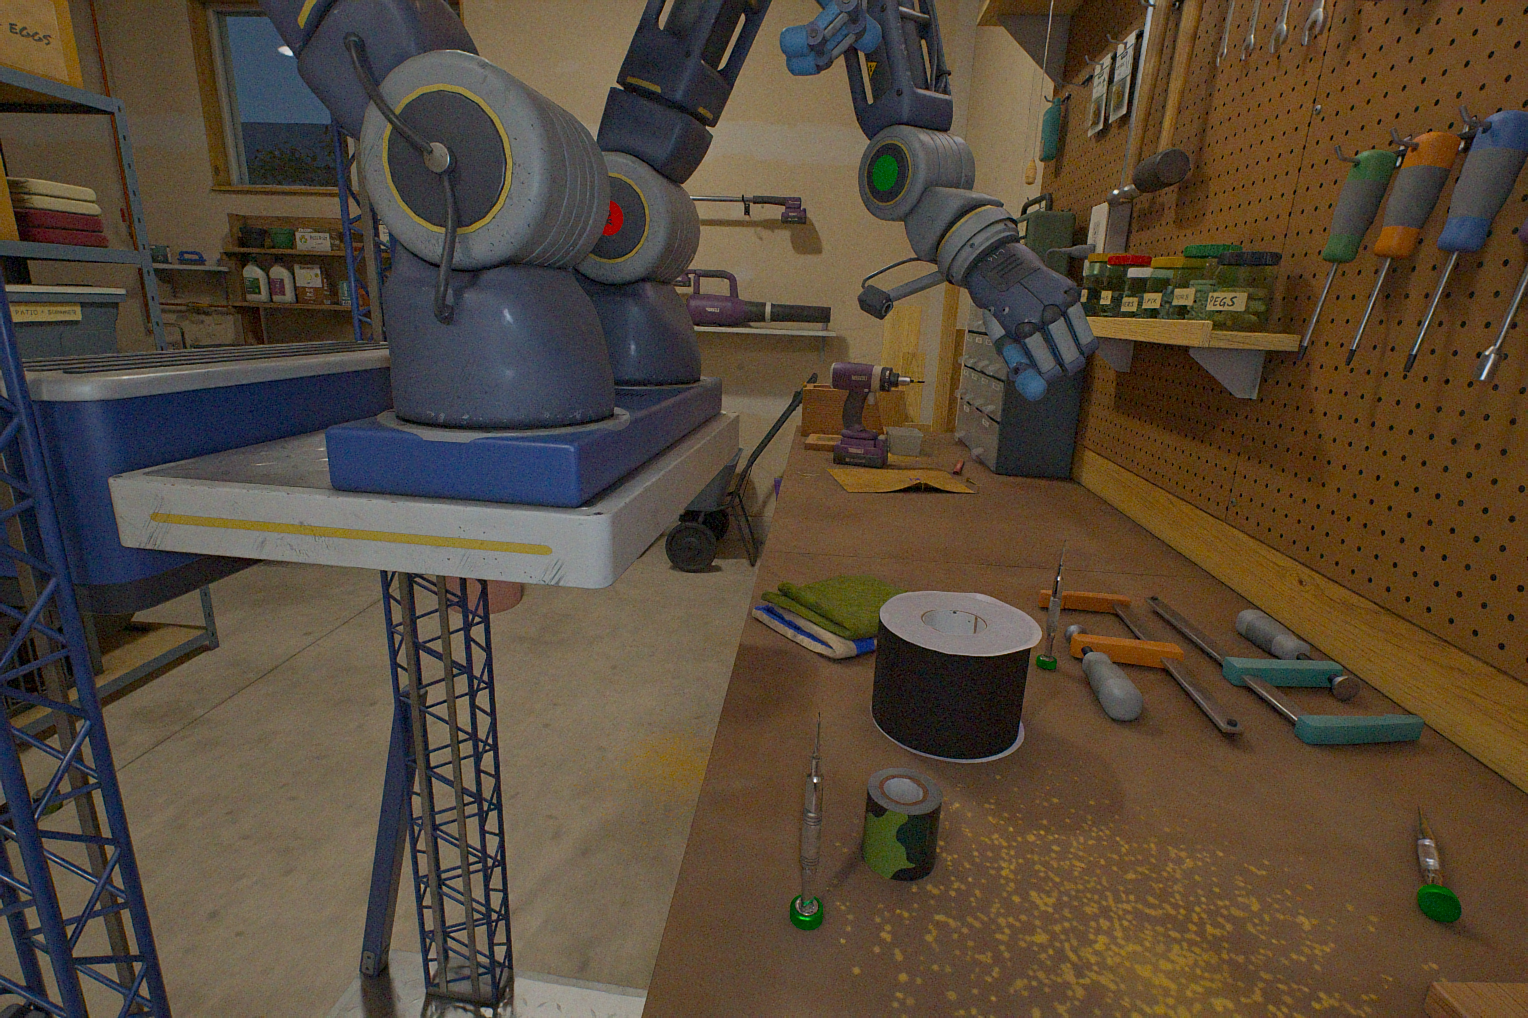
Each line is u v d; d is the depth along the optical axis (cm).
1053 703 69.3
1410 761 62.2
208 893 156.9
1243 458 98.7
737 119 351.9
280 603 302.1
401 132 39.6
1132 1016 38.4
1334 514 80.8
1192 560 111.2
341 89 42.2
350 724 219.9
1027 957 41.8
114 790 51.5
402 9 40.8
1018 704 61.1
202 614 289.3
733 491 379.5
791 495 141.9
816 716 65.5
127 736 210.0
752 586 339.8
